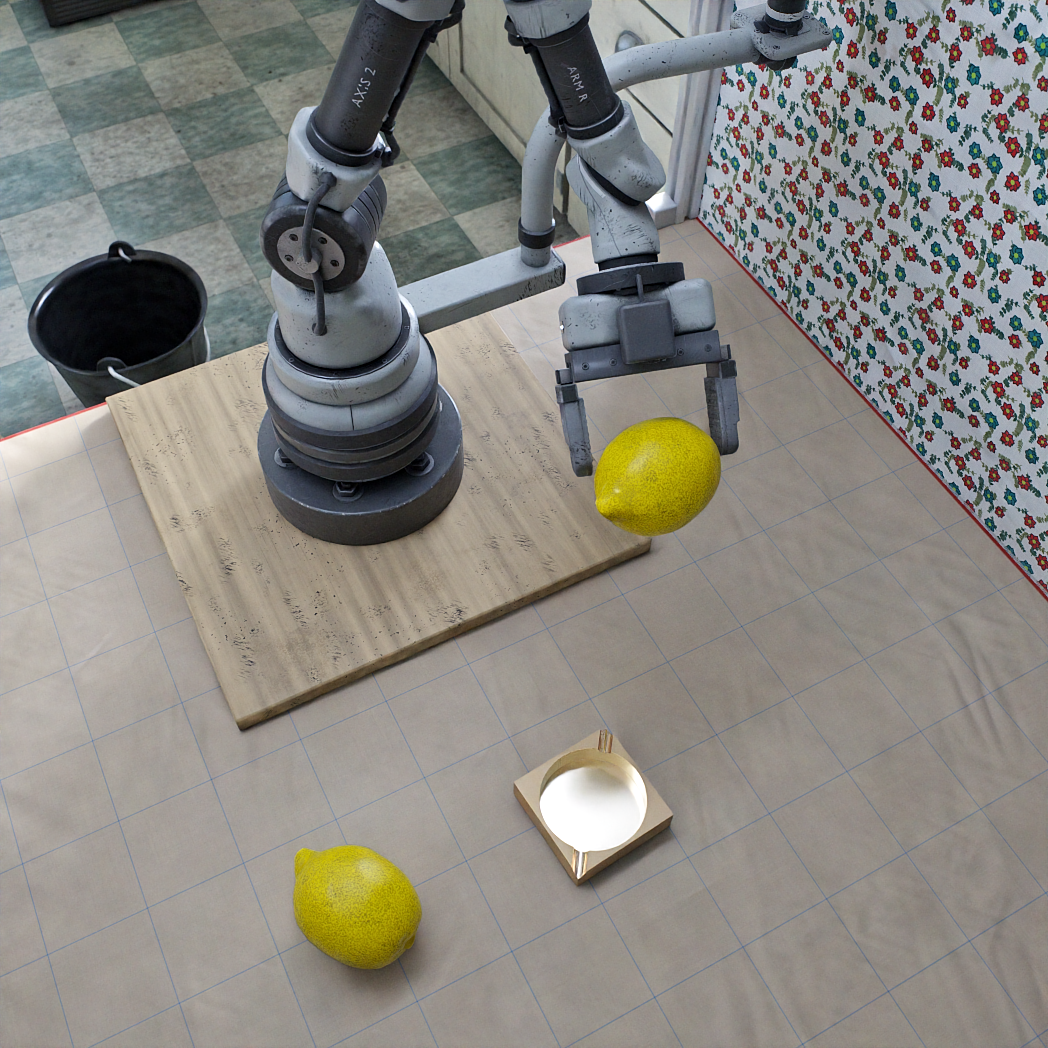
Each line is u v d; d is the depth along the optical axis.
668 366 0.702
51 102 2.713
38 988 0.755
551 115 0.675
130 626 0.922
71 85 2.755
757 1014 0.752
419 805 0.836
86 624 0.922
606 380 1.087
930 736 0.873
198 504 0.972
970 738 0.872
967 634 0.927
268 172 2.558
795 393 1.081
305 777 0.847
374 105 0.673
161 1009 0.749
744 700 0.889
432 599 0.919
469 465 1.001
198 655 0.907
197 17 2.938
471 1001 0.755
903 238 0.942
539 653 0.912
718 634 0.924
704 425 1.056
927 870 0.811
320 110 0.692
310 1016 0.748
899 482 1.019
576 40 0.625
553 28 0.611
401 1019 0.748
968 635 0.926
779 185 1.072
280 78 2.776
